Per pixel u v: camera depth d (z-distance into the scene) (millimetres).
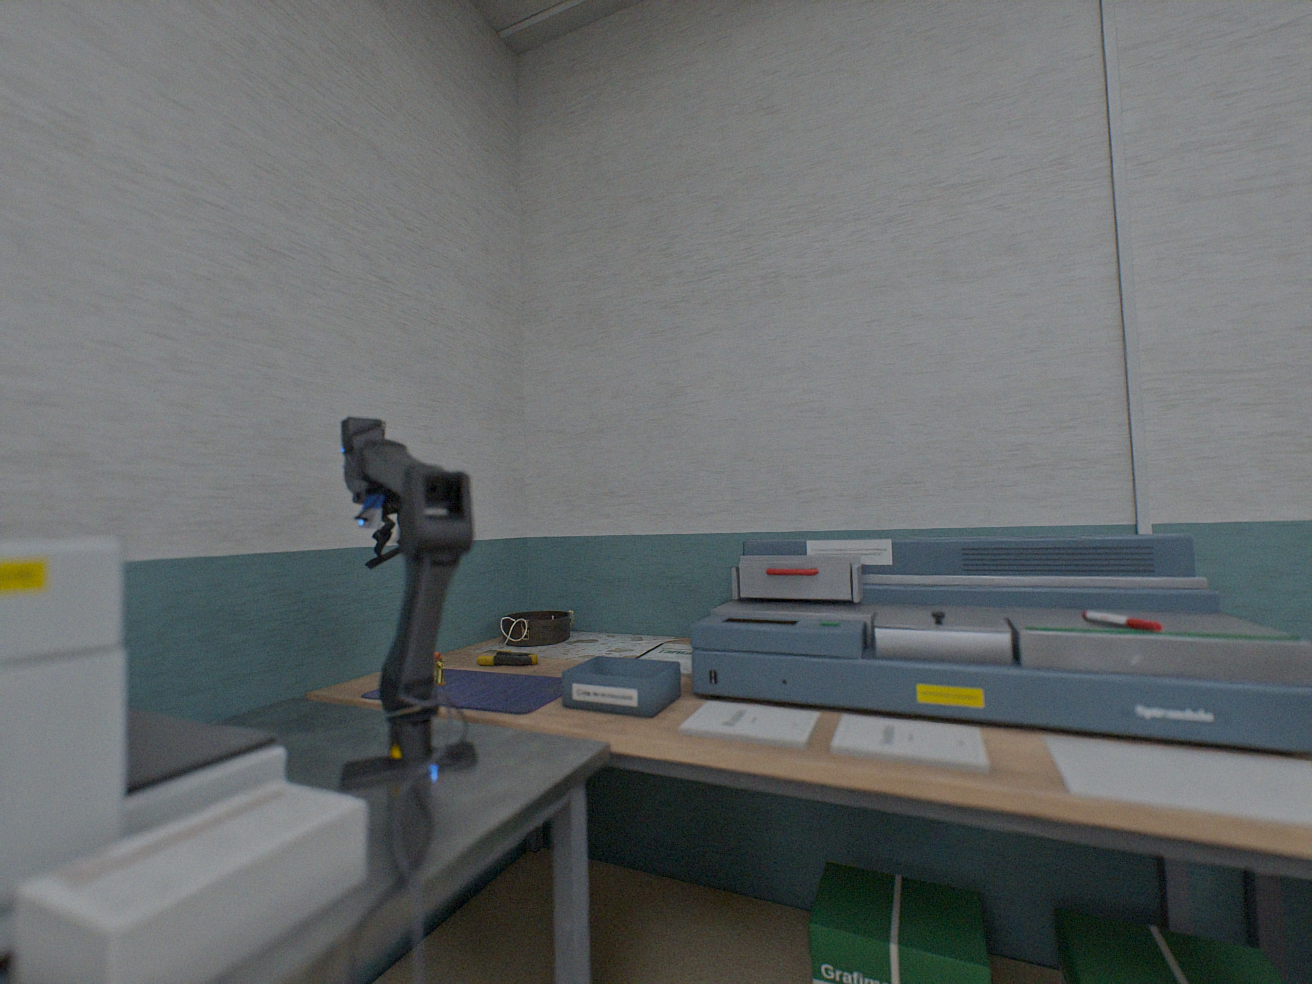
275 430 1299
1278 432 1289
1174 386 1366
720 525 1807
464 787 821
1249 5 1332
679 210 1896
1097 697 919
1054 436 1459
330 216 1448
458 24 1903
